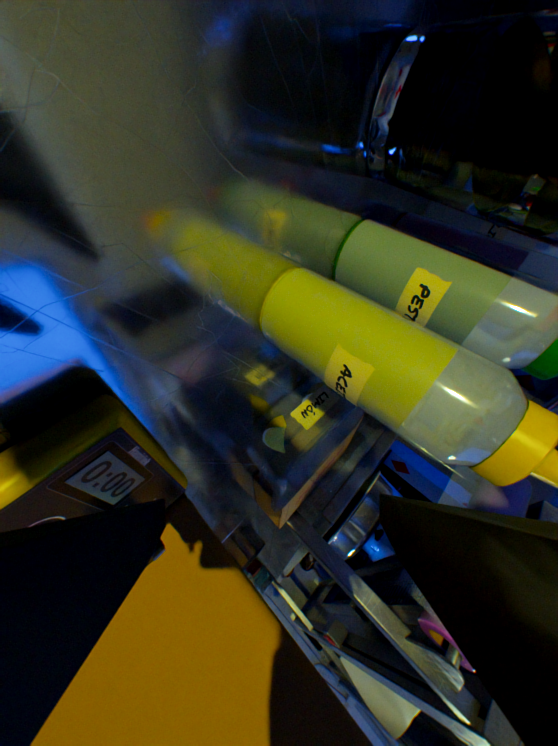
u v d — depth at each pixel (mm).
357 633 1016
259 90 101
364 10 114
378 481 690
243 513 461
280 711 169
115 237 94
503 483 123
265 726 165
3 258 76
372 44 127
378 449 580
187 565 215
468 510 65
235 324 167
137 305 113
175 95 84
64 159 74
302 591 2520
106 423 109
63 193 78
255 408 258
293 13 96
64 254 86
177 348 143
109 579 65
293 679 177
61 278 89
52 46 63
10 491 94
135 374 132
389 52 137
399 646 398
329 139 140
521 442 114
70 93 69
